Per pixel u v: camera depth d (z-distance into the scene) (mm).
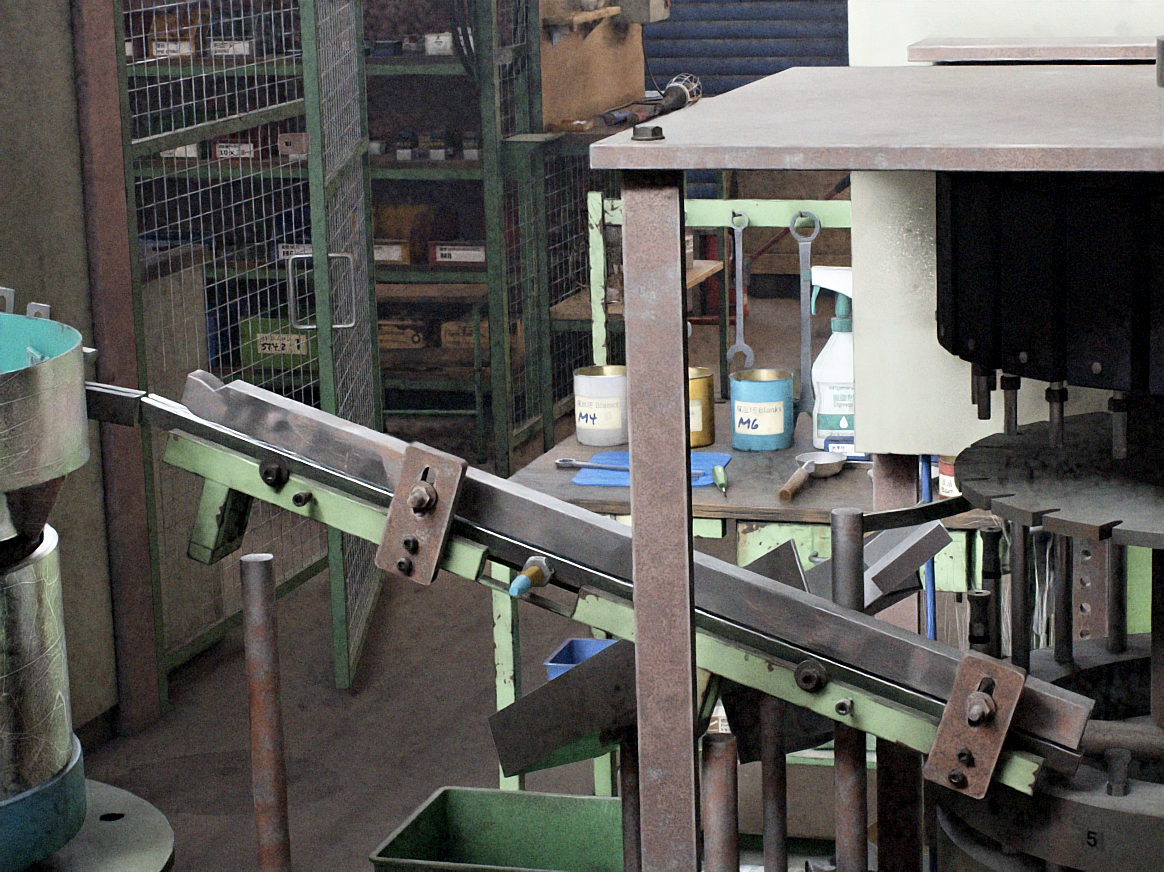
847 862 1983
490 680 5887
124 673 5579
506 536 1968
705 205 4288
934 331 2268
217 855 4934
